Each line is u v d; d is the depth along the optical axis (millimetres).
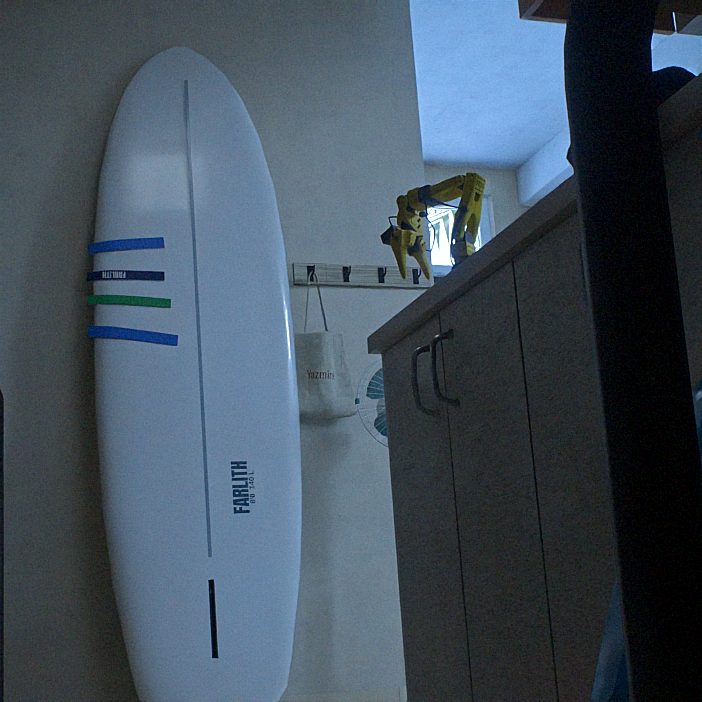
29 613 3568
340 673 3815
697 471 262
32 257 3839
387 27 4477
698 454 264
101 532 3692
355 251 4204
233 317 3824
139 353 3693
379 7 4488
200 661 3456
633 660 255
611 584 1509
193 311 3789
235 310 3834
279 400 3791
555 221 1652
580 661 1585
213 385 3732
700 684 248
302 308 4087
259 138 4107
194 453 3644
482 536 1898
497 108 5752
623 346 265
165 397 3672
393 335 2261
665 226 273
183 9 4229
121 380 3653
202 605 3508
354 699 3805
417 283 4225
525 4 2310
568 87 287
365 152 4315
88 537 3676
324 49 4368
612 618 407
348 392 4006
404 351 2255
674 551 253
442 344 2069
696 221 1334
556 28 4994
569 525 1617
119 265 3768
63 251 3876
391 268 4211
